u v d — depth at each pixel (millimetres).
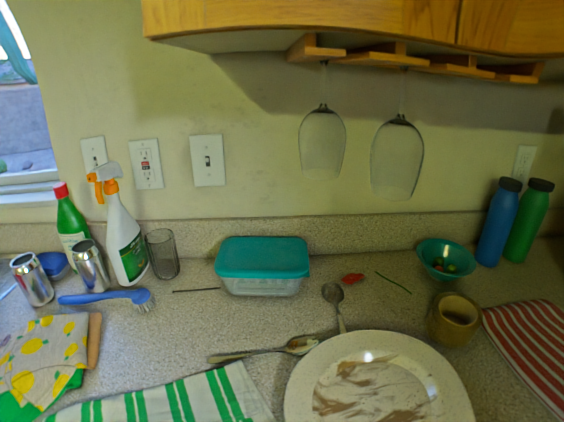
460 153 617
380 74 538
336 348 432
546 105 557
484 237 611
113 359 422
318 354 423
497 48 229
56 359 367
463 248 615
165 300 566
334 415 338
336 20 224
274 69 532
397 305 541
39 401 328
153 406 351
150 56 505
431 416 315
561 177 651
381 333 451
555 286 531
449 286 575
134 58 503
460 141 603
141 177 615
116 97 537
